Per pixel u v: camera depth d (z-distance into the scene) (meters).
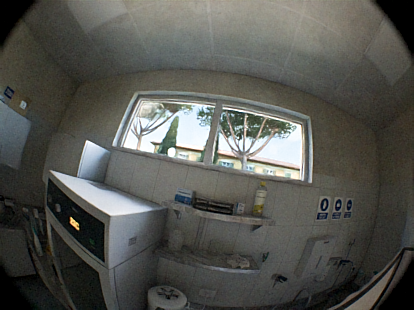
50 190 0.406
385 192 0.533
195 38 0.855
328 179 0.856
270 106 1.084
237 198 0.907
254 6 0.455
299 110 1.031
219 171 0.955
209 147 1.073
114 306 0.237
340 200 0.785
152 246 0.708
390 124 0.477
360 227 0.640
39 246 0.305
